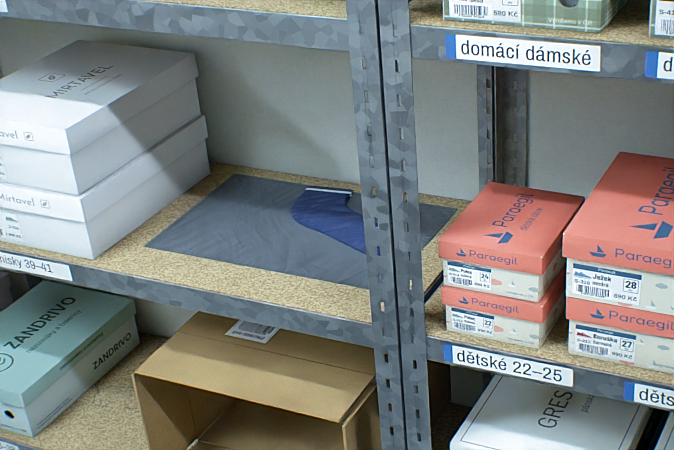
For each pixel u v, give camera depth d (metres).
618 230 1.359
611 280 1.371
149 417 1.890
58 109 1.698
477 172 1.826
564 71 1.236
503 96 1.726
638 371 1.419
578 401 1.696
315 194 1.889
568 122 1.711
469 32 1.260
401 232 1.443
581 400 1.697
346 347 1.839
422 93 1.793
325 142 1.924
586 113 1.691
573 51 1.219
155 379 1.885
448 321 1.514
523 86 1.705
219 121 1.999
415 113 1.818
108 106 1.708
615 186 1.459
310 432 2.040
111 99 1.722
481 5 1.258
